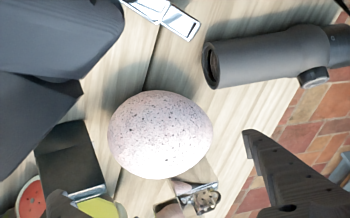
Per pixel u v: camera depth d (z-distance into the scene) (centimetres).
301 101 184.9
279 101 39.4
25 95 9.1
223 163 43.2
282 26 32.8
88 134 30.6
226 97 36.2
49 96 9.3
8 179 33.4
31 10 6.9
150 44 29.3
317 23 34.0
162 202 36.8
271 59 30.1
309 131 204.9
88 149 29.7
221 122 38.4
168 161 28.7
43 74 8.5
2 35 6.9
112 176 38.0
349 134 222.4
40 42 7.6
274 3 30.8
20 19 6.9
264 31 32.4
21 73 8.1
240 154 43.2
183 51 30.8
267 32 32.6
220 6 29.2
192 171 38.6
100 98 31.0
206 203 36.8
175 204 36.6
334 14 34.0
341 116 206.2
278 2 30.9
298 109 188.4
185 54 31.1
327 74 31.3
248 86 36.2
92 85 29.9
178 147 28.6
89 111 31.5
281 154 15.9
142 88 32.6
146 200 42.7
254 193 228.6
